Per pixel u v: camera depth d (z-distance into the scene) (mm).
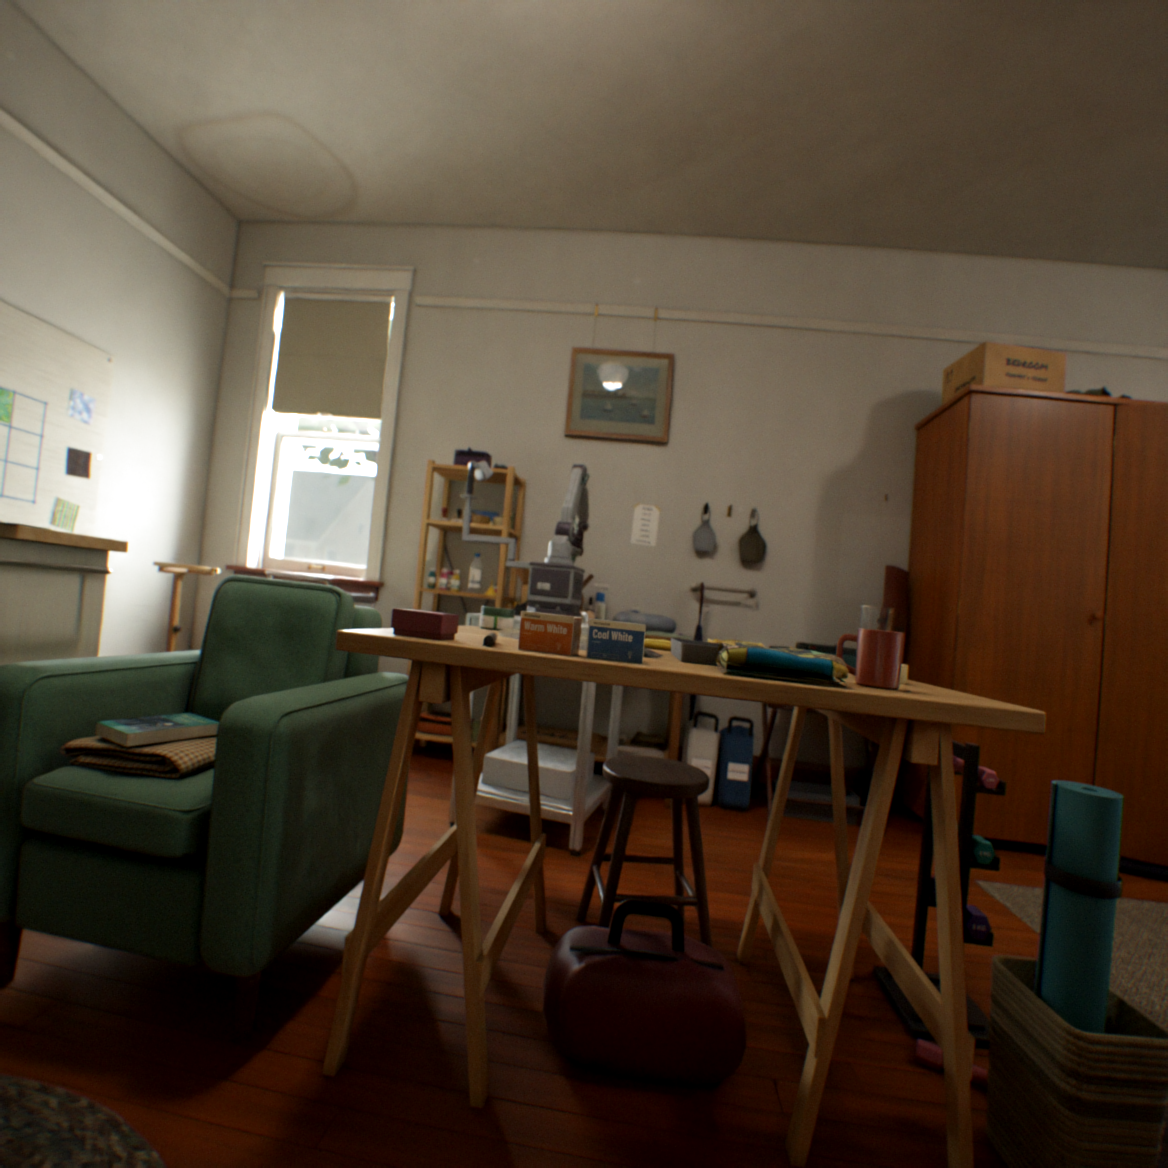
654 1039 1093
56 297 2664
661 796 1440
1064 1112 872
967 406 2733
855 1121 1060
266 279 3711
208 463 3710
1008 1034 1005
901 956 1193
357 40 2416
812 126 2607
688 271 3476
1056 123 2419
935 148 2635
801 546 3354
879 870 2290
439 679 1033
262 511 3745
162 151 3147
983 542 2681
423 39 2386
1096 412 2653
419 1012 1234
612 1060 1102
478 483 3548
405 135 2922
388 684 1541
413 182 3265
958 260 3329
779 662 971
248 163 3222
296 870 1134
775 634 3350
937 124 2508
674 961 1162
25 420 2552
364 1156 894
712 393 3435
